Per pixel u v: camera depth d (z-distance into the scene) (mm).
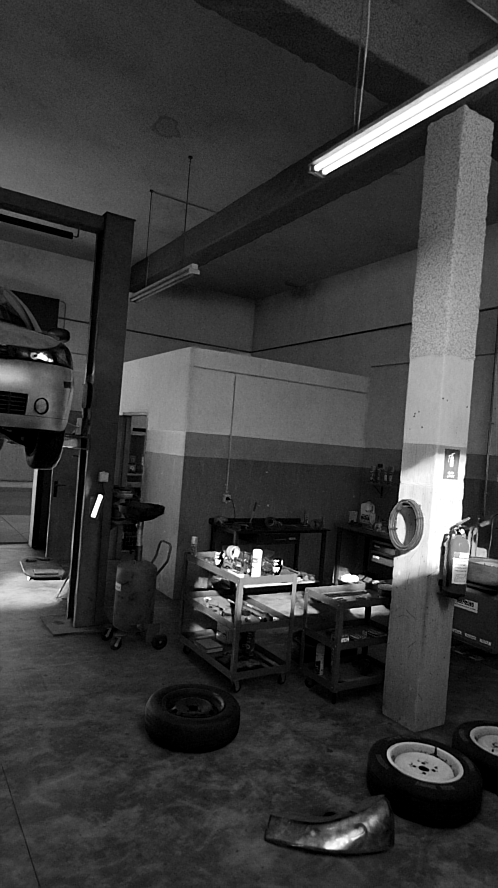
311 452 7317
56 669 4267
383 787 2913
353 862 2496
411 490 3879
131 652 4721
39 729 3395
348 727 3724
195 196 6204
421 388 3863
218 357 6555
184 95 4406
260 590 6997
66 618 5388
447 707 4146
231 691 4127
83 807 2720
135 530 9414
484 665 5074
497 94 3572
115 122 4863
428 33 3512
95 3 3536
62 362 3747
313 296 8977
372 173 4709
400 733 3699
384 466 7450
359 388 7697
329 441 7464
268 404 6941
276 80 4138
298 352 9214
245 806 2824
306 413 7248
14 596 6026
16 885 2225
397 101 3736
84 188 6225
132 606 4771
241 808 2806
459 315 3764
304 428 7242
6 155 5609
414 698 3741
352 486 7706
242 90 4287
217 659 4346
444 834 2732
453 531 3841
